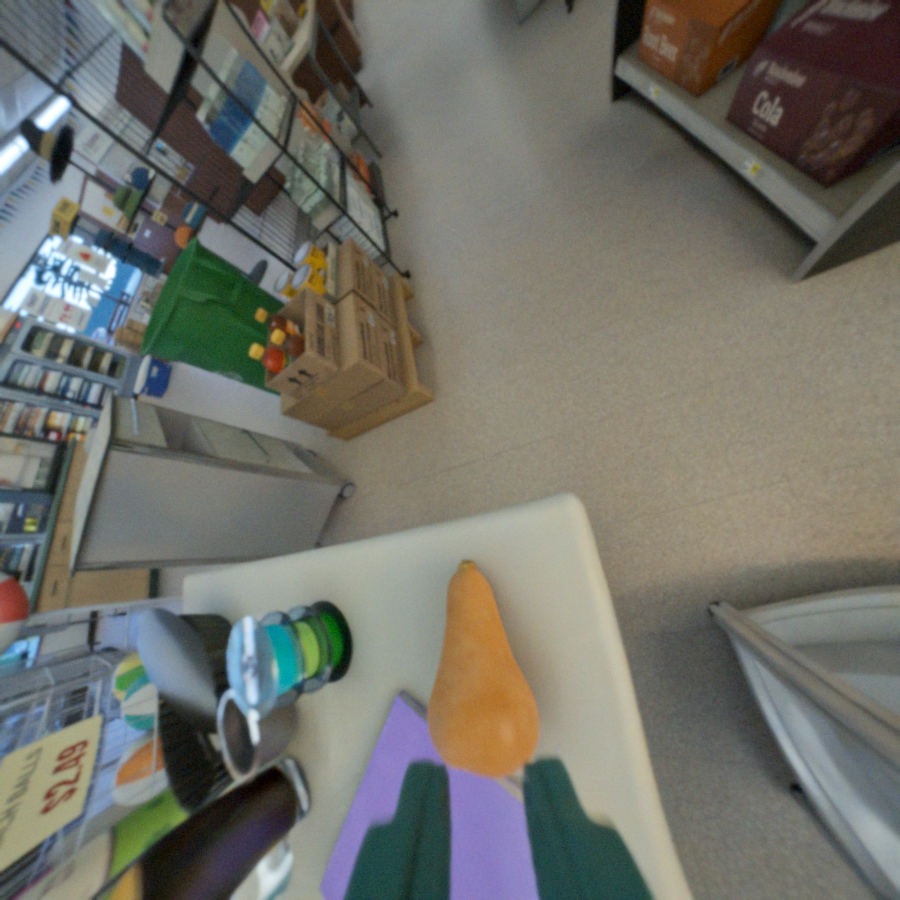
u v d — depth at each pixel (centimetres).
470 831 16.2
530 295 106.4
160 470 71.5
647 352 81.5
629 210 91.7
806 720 41.1
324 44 208.9
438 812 5.1
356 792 22.3
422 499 112.8
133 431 70.3
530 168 119.5
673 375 76.6
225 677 30.1
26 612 101.3
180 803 28.9
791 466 58.5
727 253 73.2
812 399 58.2
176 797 29.6
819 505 54.4
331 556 29.7
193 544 85.8
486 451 103.0
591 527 80.6
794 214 57.5
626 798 13.5
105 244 267.5
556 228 106.1
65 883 24.8
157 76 65.1
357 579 27.2
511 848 14.8
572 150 109.4
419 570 23.9
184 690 35.2
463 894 15.5
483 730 13.1
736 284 70.9
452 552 22.8
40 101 459.1
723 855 50.6
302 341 84.8
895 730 22.5
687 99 73.2
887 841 36.7
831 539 52.3
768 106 57.1
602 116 104.7
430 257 140.5
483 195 131.1
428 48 212.8
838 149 49.9
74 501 216.3
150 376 366.9
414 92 202.1
